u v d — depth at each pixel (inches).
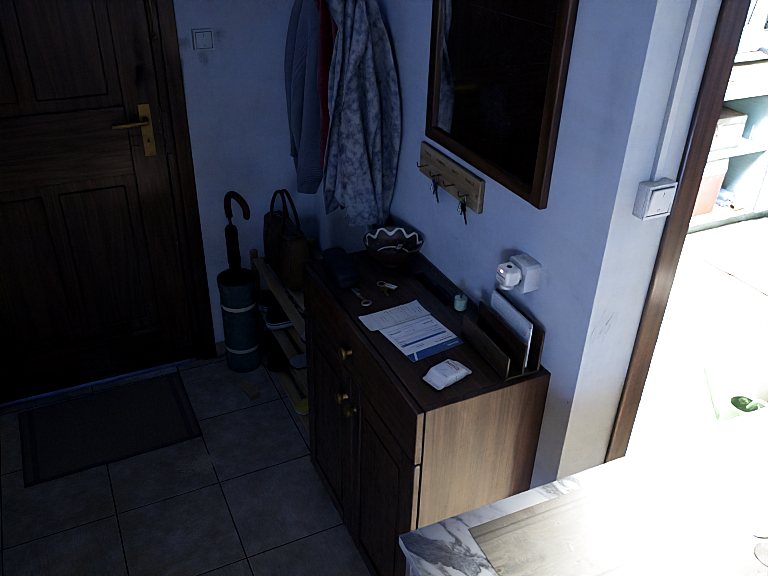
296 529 88.32
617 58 47.51
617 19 46.80
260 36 96.39
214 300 113.29
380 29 72.77
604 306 55.80
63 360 107.05
